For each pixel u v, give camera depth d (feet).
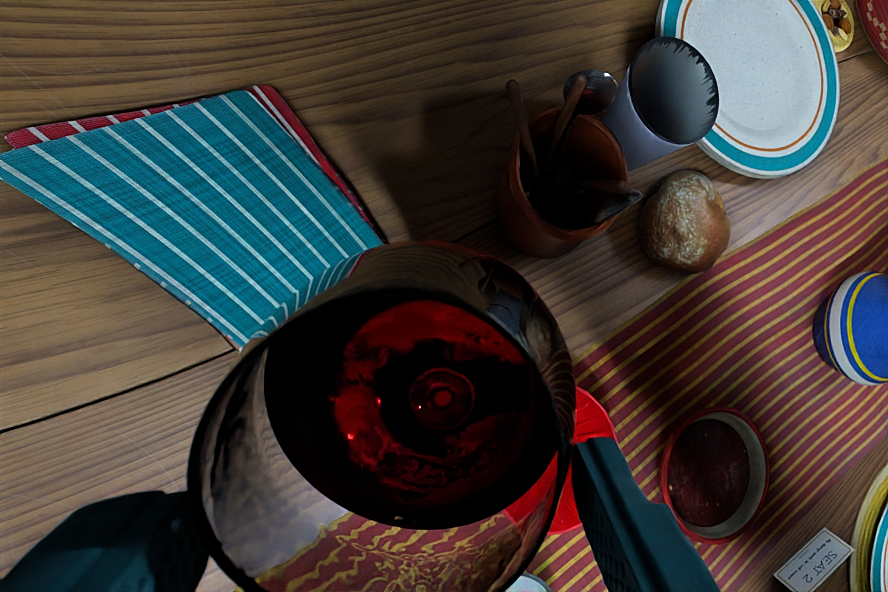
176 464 1.283
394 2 1.561
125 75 1.257
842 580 2.675
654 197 2.017
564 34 1.892
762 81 2.367
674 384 2.161
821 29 2.513
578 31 1.924
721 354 2.293
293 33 1.420
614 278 2.022
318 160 1.399
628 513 0.406
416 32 1.598
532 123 1.496
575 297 1.931
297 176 1.355
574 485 0.491
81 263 1.214
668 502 1.924
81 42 1.229
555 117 1.564
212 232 1.260
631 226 2.064
